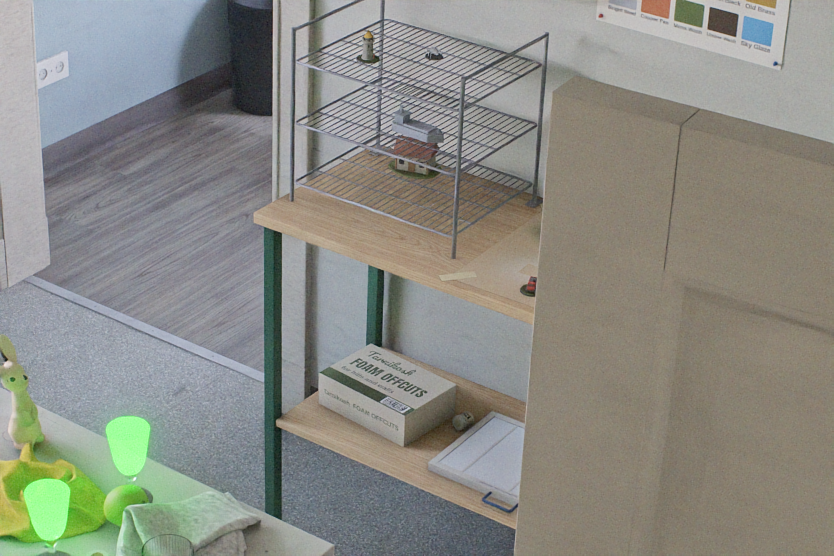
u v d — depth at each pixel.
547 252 1.409
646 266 1.368
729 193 1.305
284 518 4.323
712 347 1.374
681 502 1.452
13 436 2.942
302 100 4.272
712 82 3.640
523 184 4.017
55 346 4.967
